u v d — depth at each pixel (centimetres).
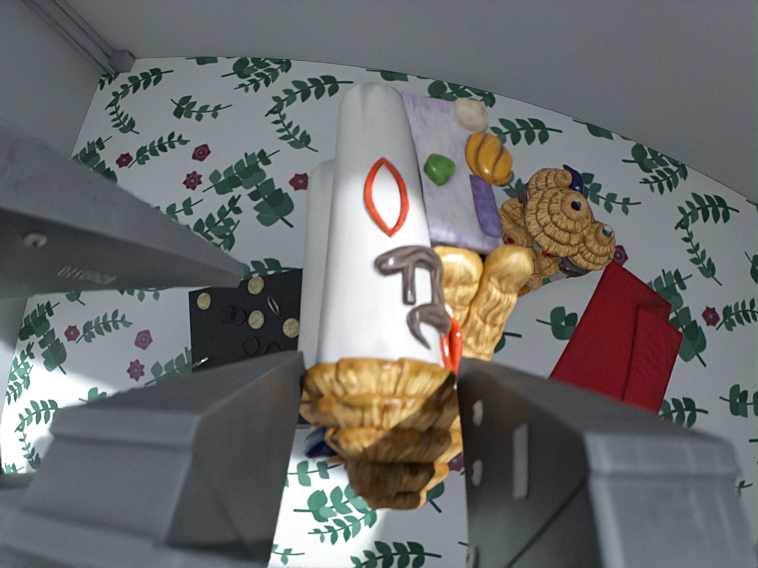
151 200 58.4
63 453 6.5
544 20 27.5
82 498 5.9
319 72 49.5
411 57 42.1
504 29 31.3
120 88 59.5
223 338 46.3
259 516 9.7
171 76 56.5
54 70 52.1
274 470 11.0
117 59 56.5
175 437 5.9
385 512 50.3
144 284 14.7
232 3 41.2
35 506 6.0
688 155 32.4
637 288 38.6
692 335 36.3
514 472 7.1
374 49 43.1
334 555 52.6
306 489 53.4
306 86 50.2
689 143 30.6
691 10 16.4
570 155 40.0
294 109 51.0
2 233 9.6
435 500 48.3
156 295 58.7
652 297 38.0
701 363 36.0
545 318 43.0
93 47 53.0
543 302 43.0
